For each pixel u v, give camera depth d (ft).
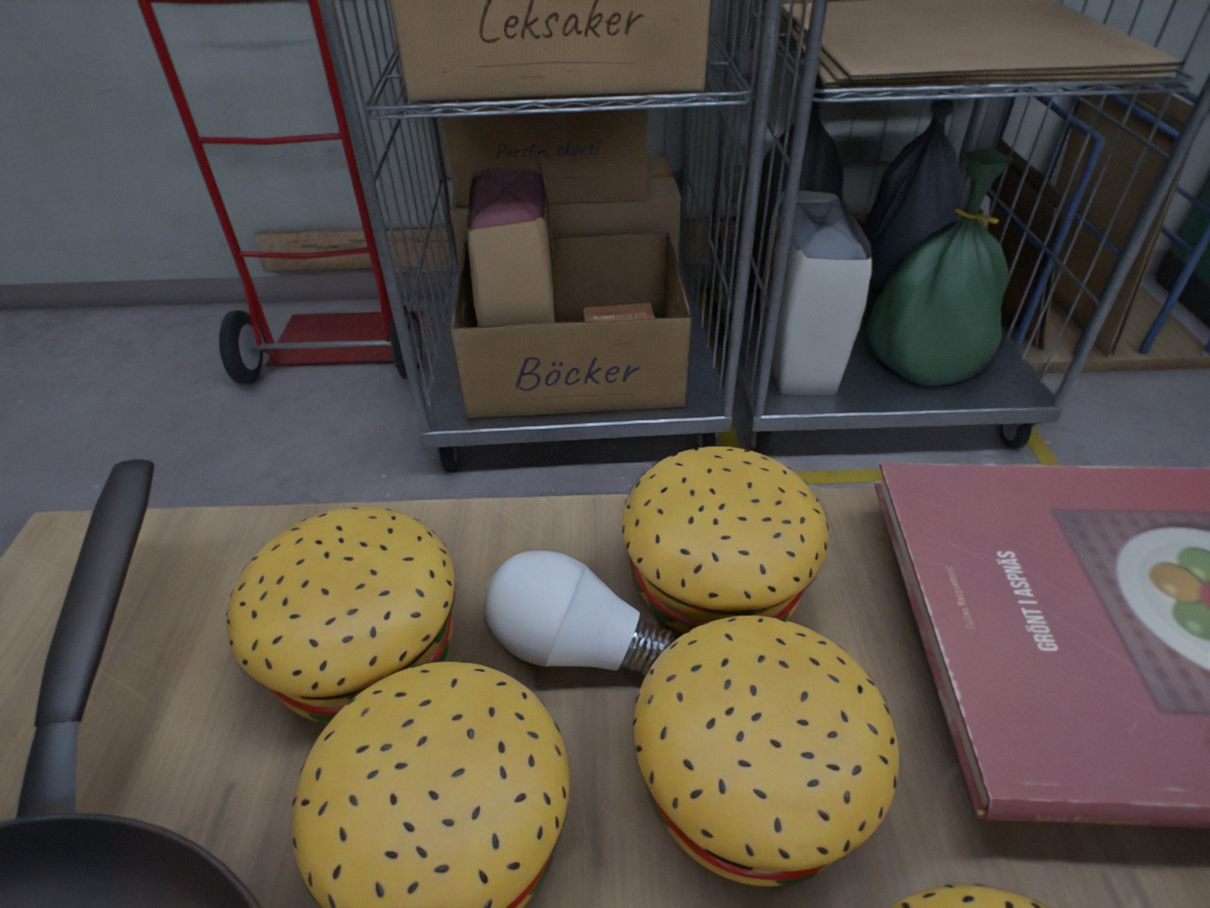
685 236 7.205
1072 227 7.046
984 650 1.193
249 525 1.611
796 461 6.025
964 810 1.146
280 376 7.020
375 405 6.669
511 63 4.039
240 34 6.325
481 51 3.995
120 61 6.442
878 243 6.589
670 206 6.084
